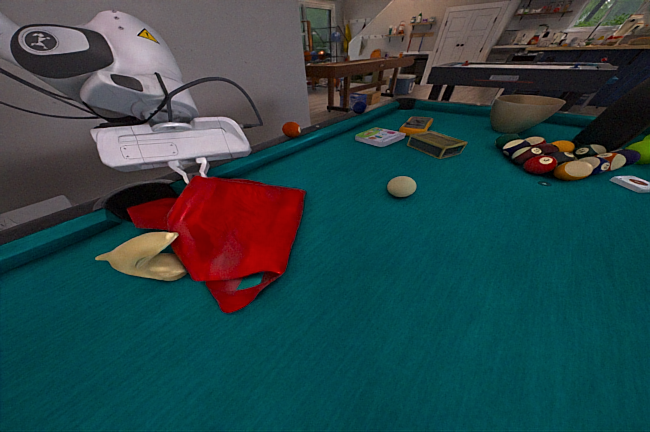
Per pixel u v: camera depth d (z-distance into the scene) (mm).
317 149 657
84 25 281
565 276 285
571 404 186
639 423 176
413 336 232
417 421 180
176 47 1061
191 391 200
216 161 527
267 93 1562
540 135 698
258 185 385
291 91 1707
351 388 199
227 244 304
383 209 411
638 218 371
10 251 303
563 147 525
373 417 183
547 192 441
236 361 218
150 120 325
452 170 527
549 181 474
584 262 302
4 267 309
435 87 2397
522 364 210
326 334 236
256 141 1721
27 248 309
